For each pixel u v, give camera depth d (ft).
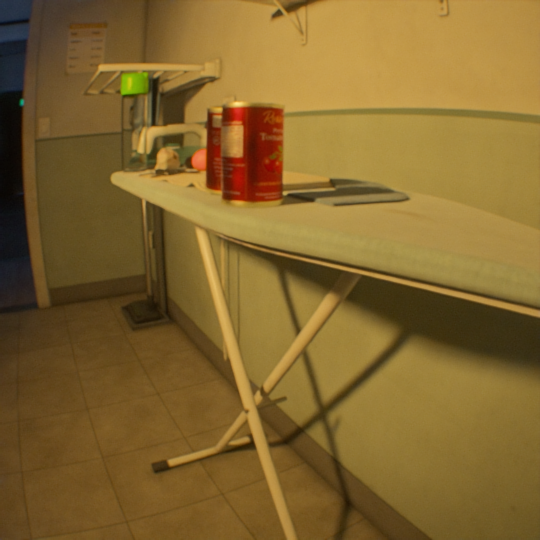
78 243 7.748
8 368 5.314
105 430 4.310
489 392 2.063
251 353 4.763
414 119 2.313
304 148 3.348
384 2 2.270
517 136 1.723
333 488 3.576
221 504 3.385
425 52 2.112
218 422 4.639
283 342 4.087
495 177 1.896
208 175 1.774
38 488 3.214
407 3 2.112
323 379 3.560
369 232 1.109
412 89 2.274
